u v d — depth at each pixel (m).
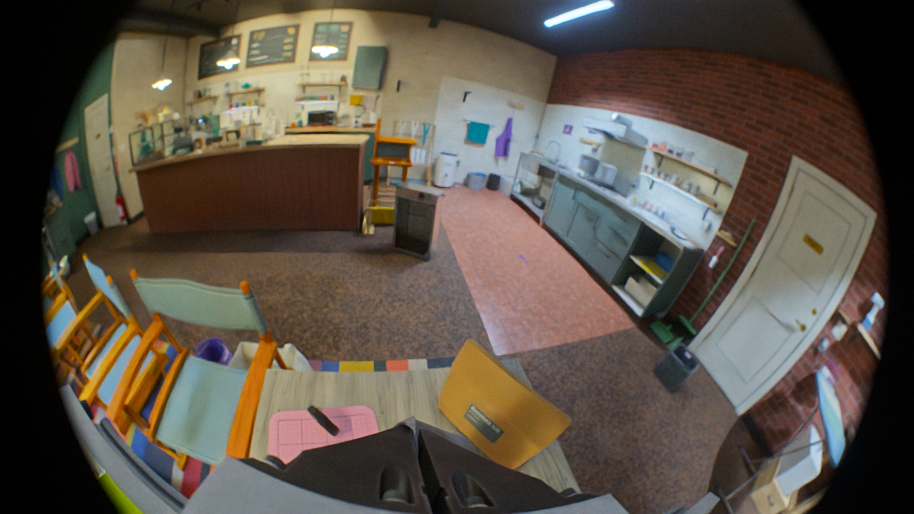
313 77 2.823
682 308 1.907
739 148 1.172
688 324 1.775
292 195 2.015
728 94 1.101
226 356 0.800
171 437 0.276
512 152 4.547
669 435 1.024
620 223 2.153
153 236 1.431
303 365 0.917
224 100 2.365
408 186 1.961
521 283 2.204
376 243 2.297
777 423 0.636
